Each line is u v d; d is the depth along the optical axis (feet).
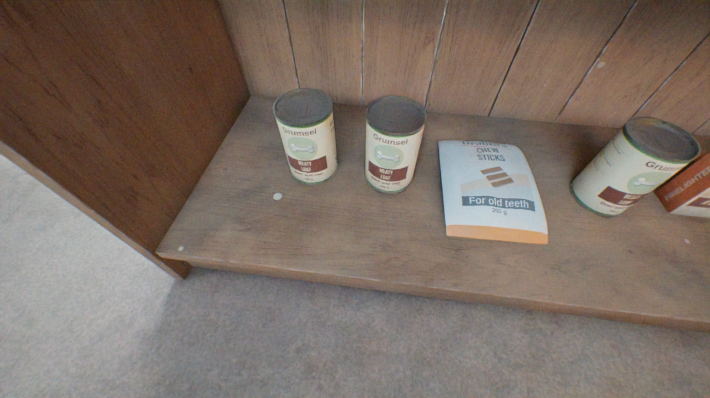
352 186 1.632
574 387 1.337
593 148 1.851
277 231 1.448
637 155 1.255
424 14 1.576
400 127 1.296
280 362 1.382
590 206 1.529
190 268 1.656
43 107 0.875
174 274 1.556
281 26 1.722
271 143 1.837
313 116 1.332
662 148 1.238
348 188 1.623
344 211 1.527
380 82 1.933
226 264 1.379
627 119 1.923
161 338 1.438
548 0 1.457
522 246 1.416
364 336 1.456
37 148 0.870
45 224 1.824
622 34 1.535
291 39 1.778
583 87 1.788
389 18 1.614
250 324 1.483
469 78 1.834
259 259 1.355
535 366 1.387
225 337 1.445
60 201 1.934
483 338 1.459
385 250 1.393
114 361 1.375
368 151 1.456
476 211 1.435
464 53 1.715
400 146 1.319
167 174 1.404
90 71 0.999
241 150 1.794
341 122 1.973
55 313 1.502
